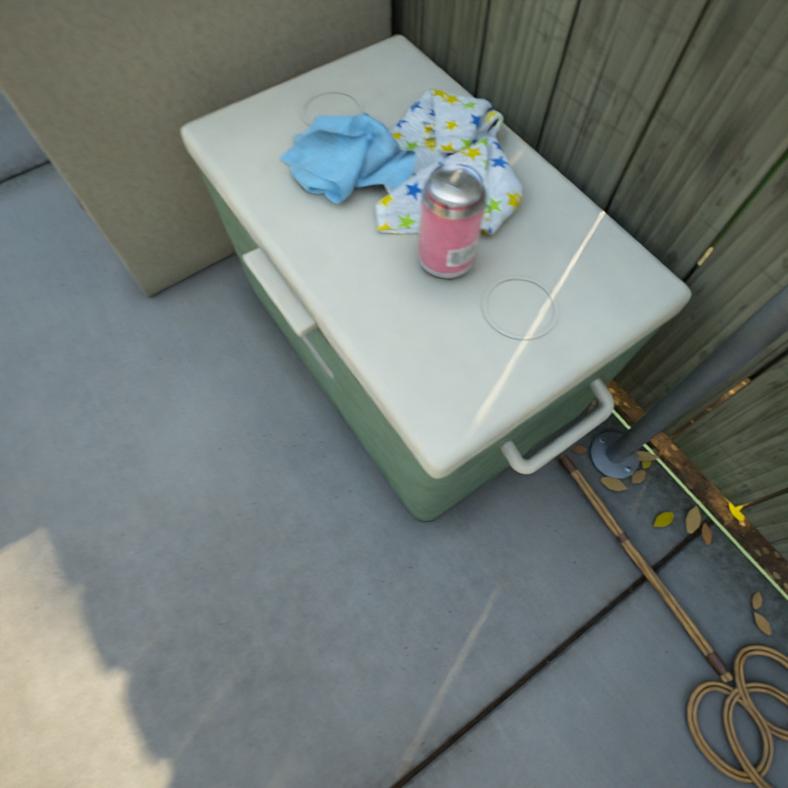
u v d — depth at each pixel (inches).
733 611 31.66
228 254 42.39
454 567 32.71
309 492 34.66
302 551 33.07
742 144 21.29
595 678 30.13
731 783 28.05
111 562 32.69
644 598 31.96
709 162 22.84
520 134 31.72
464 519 33.97
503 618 31.47
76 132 28.71
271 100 29.63
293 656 30.55
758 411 27.61
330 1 31.40
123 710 29.32
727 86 20.62
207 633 31.03
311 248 25.16
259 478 35.04
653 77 22.91
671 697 29.73
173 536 33.40
